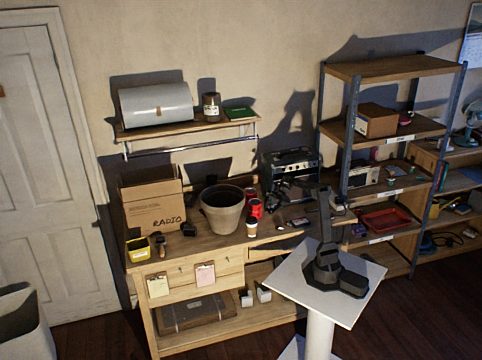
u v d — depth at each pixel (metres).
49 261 2.426
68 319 2.688
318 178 2.243
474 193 2.965
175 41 2.013
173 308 2.445
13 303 2.334
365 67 2.182
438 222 2.897
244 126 2.361
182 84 1.973
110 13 1.868
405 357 2.352
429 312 2.643
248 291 2.528
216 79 2.171
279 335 2.535
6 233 2.256
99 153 2.184
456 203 3.062
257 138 2.195
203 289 2.114
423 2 2.304
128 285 2.694
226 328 2.365
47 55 1.878
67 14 1.819
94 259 2.513
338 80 2.393
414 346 2.416
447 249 3.082
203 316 2.377
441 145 2.613
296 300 1.642
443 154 2.397
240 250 2.055
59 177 2.192
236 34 2.084
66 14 1.818
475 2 2.404
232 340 2.518
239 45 2.117
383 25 2.302
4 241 2.279
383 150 2.764
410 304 2.712
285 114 2.401
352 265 1.815
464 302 2.706
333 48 2.282
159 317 2.387
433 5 2.332
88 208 2.328
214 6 1.985
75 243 2.421
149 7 1.903
